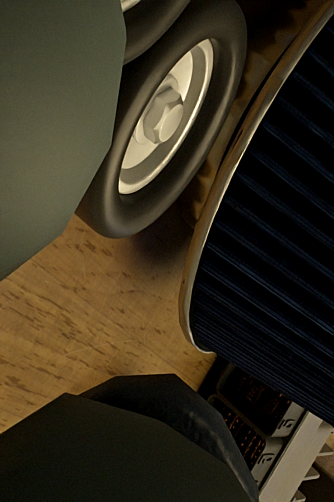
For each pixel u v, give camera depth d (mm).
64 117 62
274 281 420
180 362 573
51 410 69
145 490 65
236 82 335
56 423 68
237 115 442
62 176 64
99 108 64
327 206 404
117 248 449
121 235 326
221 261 431
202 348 480
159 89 317
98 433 67
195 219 473
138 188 332
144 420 71
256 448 631
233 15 313
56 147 62
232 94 337
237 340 444
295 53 407
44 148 61
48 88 60
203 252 426
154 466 66
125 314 488
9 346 419
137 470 66
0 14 58
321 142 409
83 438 67
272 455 616
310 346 427
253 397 630
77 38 61
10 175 60
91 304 456
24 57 59
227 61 328
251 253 426
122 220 320
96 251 436
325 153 416
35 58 59
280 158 414
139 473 66
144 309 502
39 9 59
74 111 62
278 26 447
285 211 410
